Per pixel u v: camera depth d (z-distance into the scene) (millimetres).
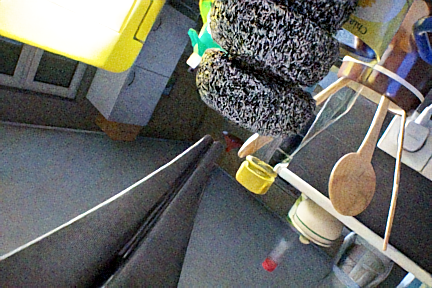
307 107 179
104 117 3152
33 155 2413
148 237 91
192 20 2900
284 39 140
